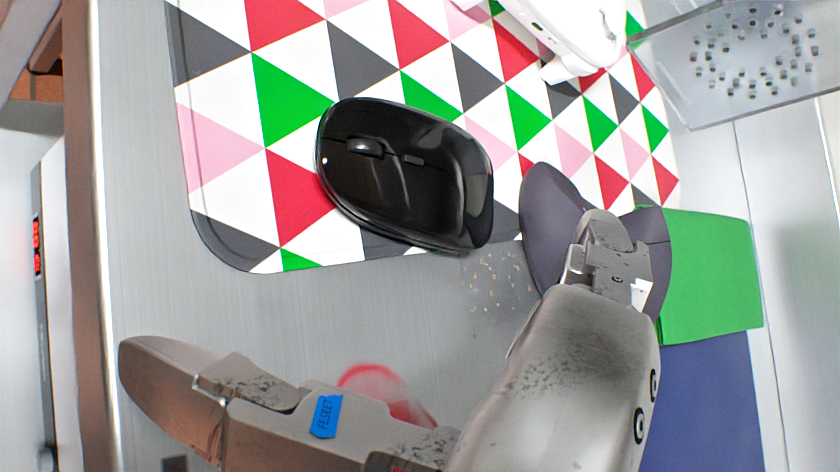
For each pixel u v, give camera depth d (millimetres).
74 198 235
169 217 234
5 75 630
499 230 355
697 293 468
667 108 531
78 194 231
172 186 237
